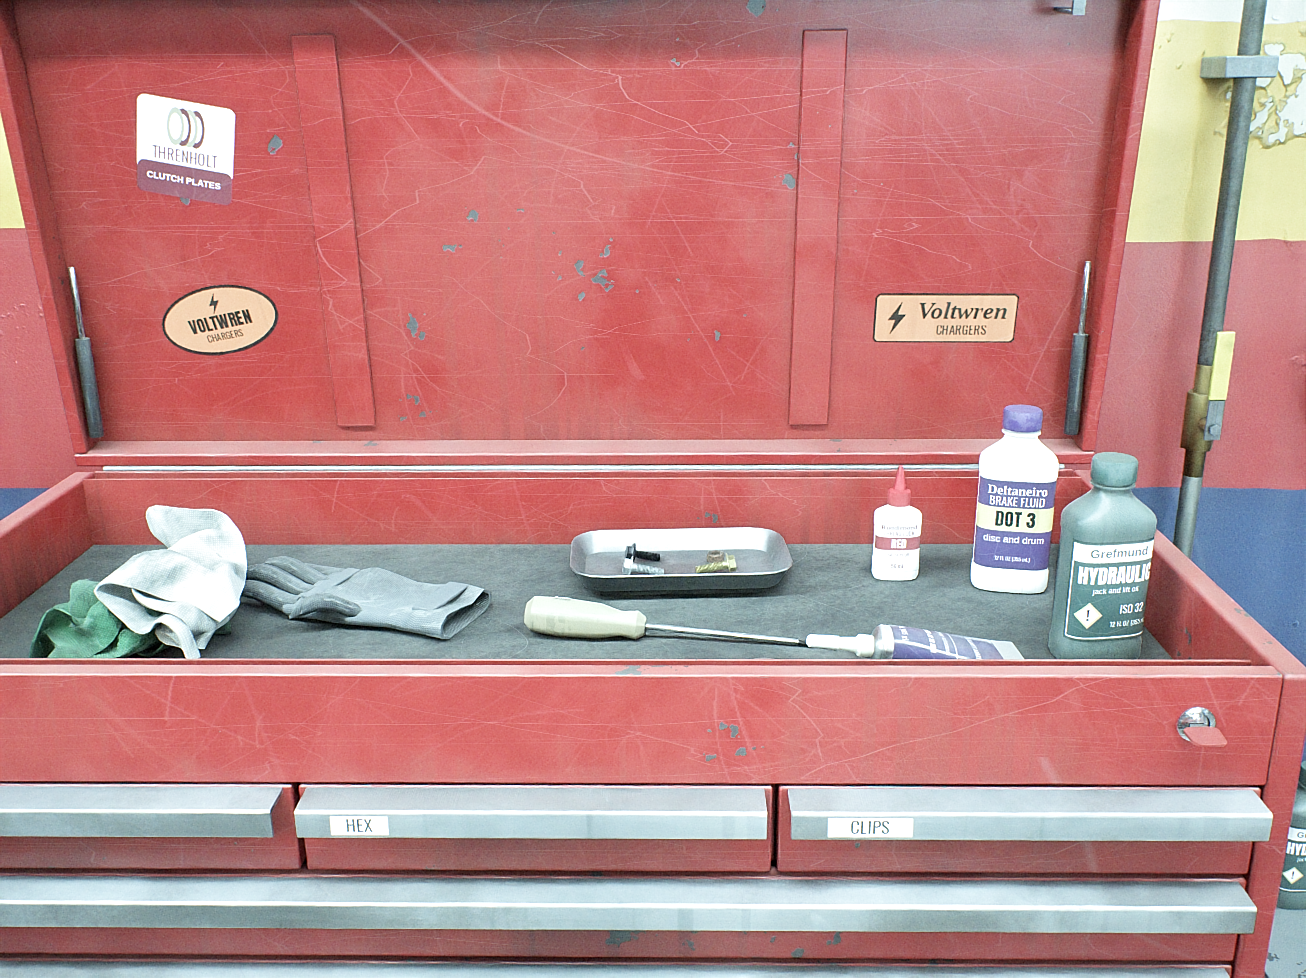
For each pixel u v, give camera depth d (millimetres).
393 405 1285
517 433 1295
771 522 1246
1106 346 1204
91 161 1189
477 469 1265
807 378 1259
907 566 1149
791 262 1216
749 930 851
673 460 1262
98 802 841
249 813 830
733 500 1240
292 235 1214
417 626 1038
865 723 834
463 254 1219
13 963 904
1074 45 1130
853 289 1226
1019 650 1014
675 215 1200
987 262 1213
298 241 1217
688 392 1273
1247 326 1331
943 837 825
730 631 1053
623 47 1138
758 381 1267
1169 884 863
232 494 1248
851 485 1232
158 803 839
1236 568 1416
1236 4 1232
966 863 866
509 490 1241
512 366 1265
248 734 845
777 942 889
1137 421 1365
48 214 1195
